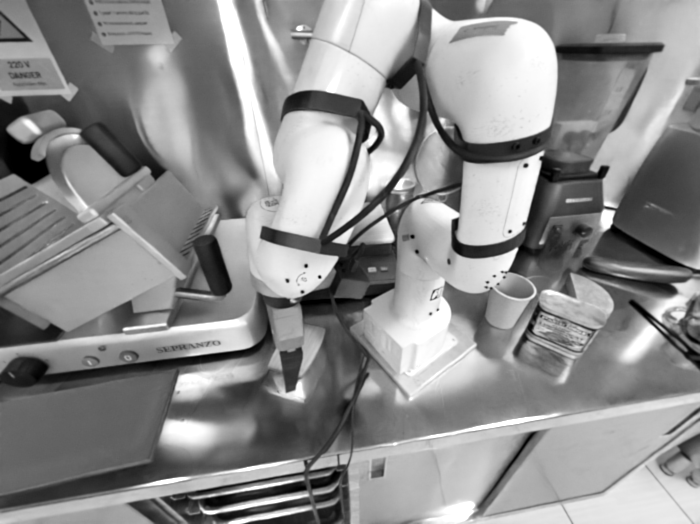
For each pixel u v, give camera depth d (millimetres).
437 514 876
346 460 435
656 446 738
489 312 601
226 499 696
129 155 405
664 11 777
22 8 602
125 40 653
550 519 1006
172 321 506
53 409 475
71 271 384
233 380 515
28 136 547
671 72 870
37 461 415
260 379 516
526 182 262
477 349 560
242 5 650
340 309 650
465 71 226
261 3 653
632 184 844
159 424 451
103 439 437
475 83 222
